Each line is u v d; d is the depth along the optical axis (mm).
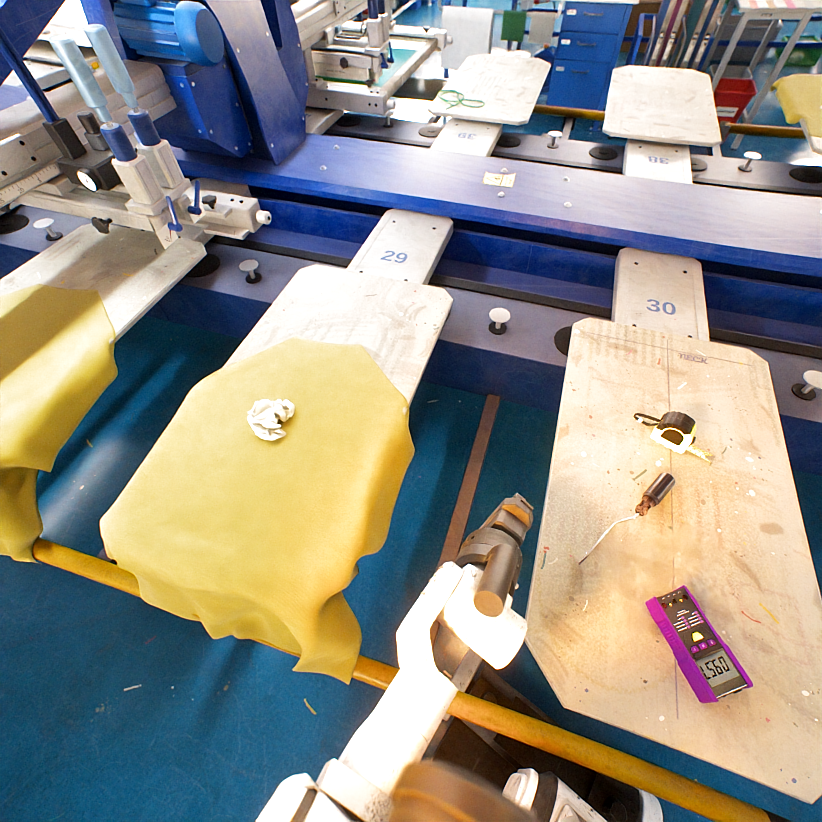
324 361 1022
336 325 1096
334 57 1945
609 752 764
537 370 1161
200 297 1359
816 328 1348
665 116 1861
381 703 451
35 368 1015
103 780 1243
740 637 671
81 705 1346
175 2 1143
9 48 854
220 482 836
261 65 1429
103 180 992
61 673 1397
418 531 1666
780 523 779
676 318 1145
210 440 893
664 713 614
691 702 622
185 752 1273
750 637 671
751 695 627
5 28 906
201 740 1289
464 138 1813
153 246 1310
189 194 1255
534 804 698
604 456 865
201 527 782
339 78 2001
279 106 1523
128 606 1511
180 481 838
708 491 818
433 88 2506
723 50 4773
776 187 1647
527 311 1249
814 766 584
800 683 637
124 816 1199
